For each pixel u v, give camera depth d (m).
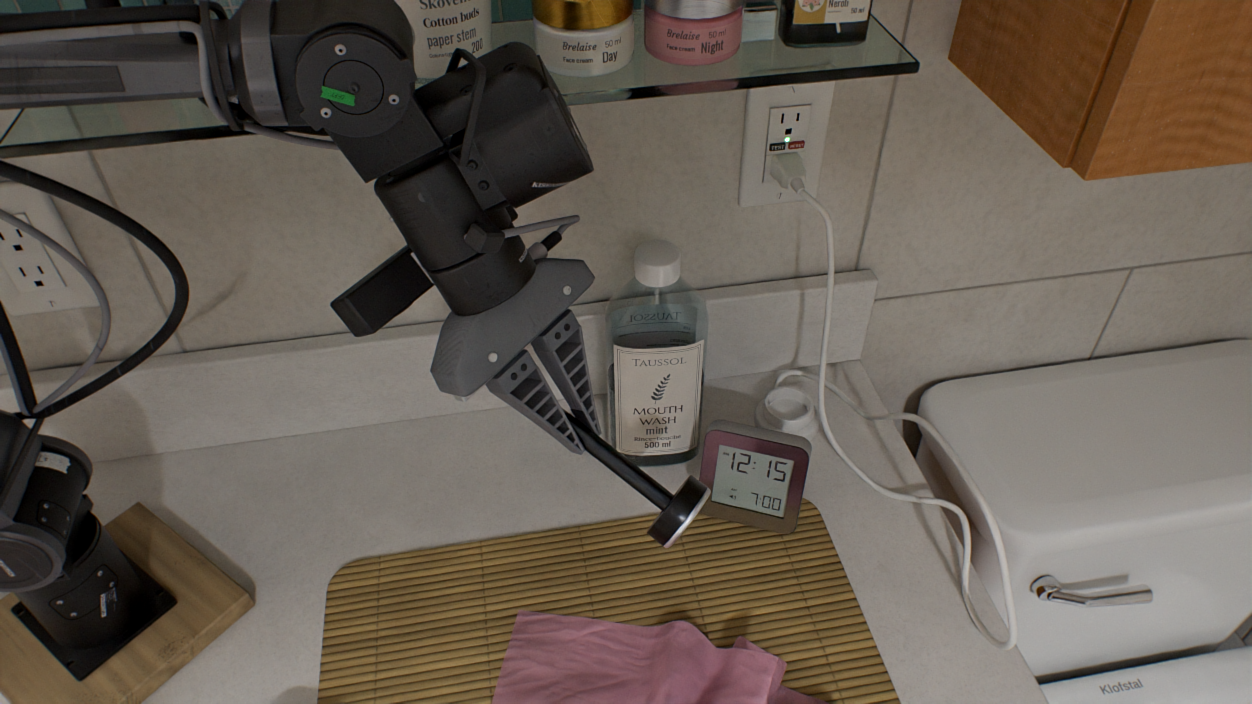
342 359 0.754
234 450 0.793
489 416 0.821
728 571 0.689
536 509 0.741
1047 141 0.577
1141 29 0.485
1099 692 0.984
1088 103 0.534
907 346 0.906
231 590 0.665
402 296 0.509
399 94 0.407
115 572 0.616
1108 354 0.973
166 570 0.679
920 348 0.911
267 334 0.752
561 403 0.832
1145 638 1.003
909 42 0.676
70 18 0.357
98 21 0.361
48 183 0.402
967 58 0.659
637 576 0.686
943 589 0.679
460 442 0.797
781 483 0.693
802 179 0.698
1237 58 0.507
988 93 0.637
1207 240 0.880
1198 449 0.854
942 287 0.858
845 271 0.822
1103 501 0.810
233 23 0.391
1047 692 0.984
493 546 0.709
